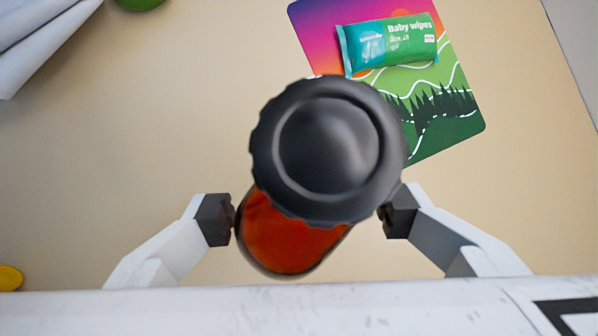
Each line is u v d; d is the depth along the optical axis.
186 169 0.399
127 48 0.396
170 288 0.055
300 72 0.418
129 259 0.070
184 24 0.404
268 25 0.415
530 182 0.448
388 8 0.430
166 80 0.400
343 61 0.421
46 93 0.385
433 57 0.413
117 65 0.394
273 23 0.416
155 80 0.398
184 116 0.401
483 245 0.065
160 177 0.396
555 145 0.453
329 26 0.421
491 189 0.441
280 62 0.415
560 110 0.456
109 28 0.394
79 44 0.390
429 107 0.432
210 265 0.399
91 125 0.389
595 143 0.460
